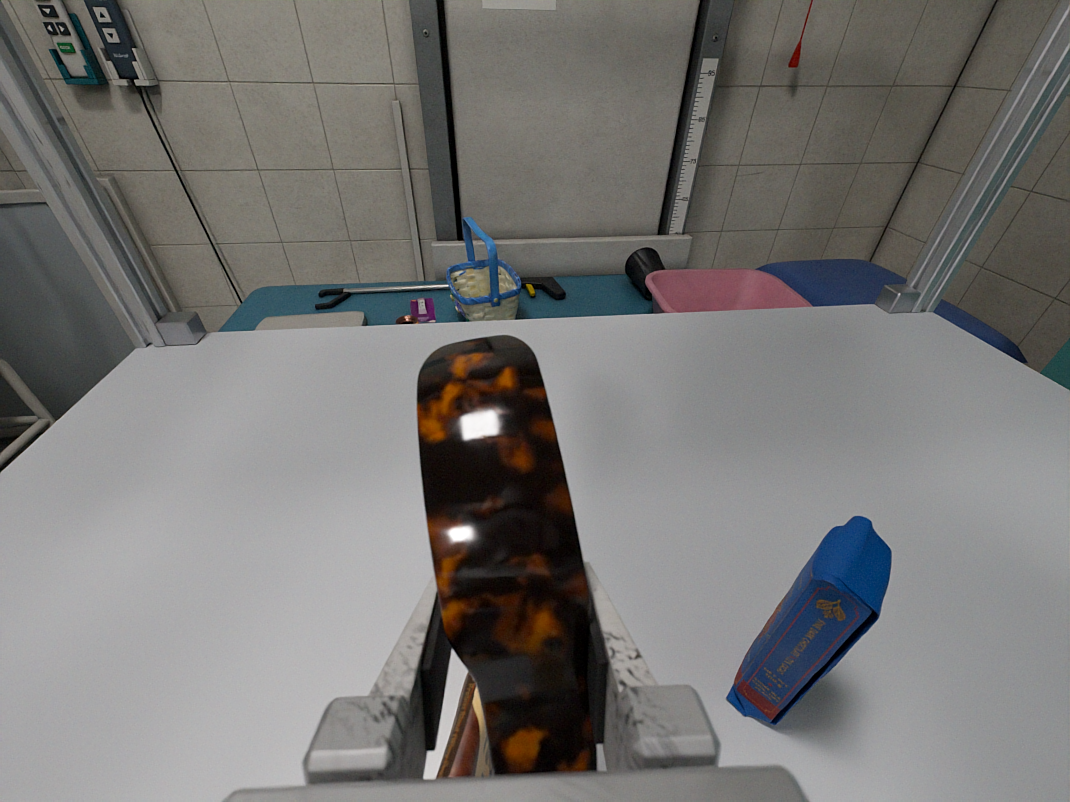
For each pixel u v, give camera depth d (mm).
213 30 1097
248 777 204
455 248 1311
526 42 1085
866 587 160
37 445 367
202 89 1161
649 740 69
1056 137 1132
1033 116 443
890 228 1591
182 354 475
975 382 453
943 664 245
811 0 1160
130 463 353
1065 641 256
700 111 1202
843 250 1641
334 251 1438
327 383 438
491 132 1189
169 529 306
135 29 1076
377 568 285
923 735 220
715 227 1534
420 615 101
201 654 244
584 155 1247
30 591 271
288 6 1086
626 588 276
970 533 312
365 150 1281
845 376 458
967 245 520
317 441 374
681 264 1422
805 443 380
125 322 464
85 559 288
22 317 1365
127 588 273
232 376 445
